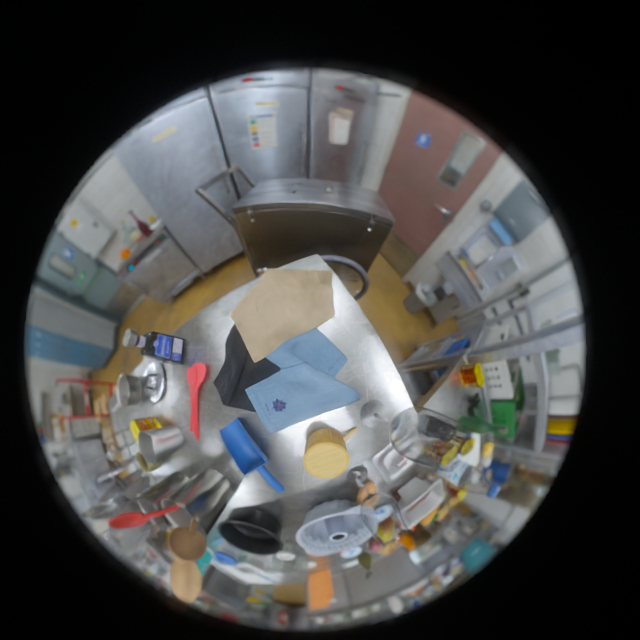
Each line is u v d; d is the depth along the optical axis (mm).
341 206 463
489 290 507
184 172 290
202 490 172
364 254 745
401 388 313
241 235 670
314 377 284
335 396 288
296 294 353
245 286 368
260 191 514
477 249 440
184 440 272
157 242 621
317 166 663
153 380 300
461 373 358
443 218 549
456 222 469
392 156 416
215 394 305
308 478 264
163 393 298
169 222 562
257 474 264
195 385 303
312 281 350
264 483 258
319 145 443
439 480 200
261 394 303
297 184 537
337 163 650
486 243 340
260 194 500
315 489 296
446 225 571
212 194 588
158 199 336
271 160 510
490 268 412
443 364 519
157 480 218
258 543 198
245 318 336
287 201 465
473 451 279
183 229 707
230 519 203
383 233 555
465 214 354
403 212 849
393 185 688
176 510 116
